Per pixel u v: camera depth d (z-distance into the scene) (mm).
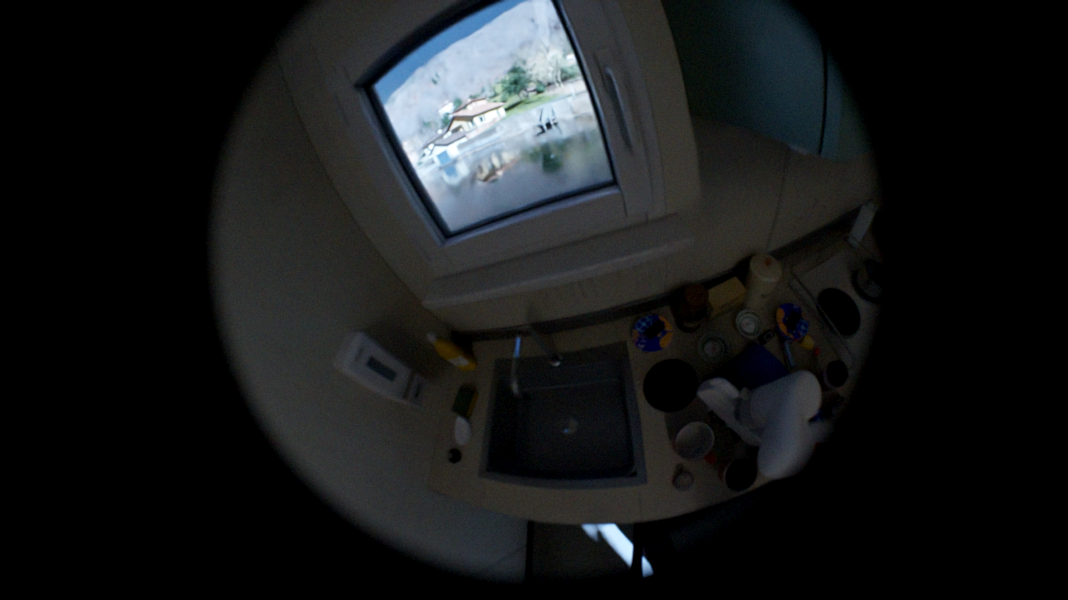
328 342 297
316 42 166
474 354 715
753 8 67
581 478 309
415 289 619
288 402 145
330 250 368
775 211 402
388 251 527
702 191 397
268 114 171
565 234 444
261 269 180
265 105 156
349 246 431
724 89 185
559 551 366
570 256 450
